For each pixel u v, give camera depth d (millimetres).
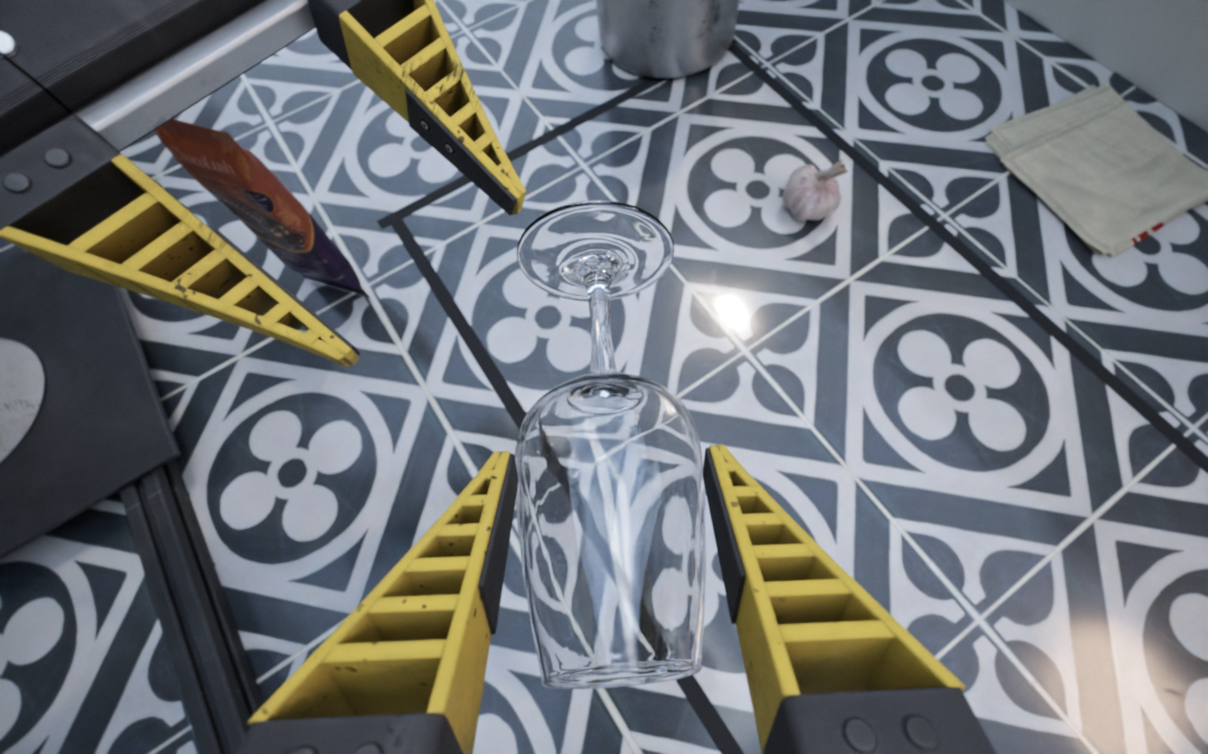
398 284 527
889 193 548
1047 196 531
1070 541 415
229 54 136
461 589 97
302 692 82
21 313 486
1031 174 541
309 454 464
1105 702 374
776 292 508
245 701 383
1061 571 407
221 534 440
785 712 79
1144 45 566
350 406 480
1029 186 538
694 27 561
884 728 76
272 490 453
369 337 506
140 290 128
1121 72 594
